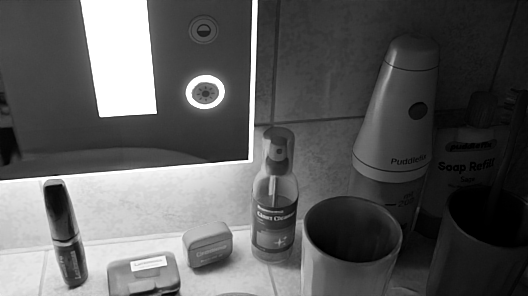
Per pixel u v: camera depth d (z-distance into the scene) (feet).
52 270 1.670
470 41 1.575
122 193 1.672
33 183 1.593
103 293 1.609
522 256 1.363
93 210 1.690
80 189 1.635
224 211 1.788
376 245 1.497
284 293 1.632
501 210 1.538
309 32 1.468
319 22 1.457
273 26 1.439
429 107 1.440
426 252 1.782
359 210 1.481
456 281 1.469
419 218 1.823
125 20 1.224
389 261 1.313
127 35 1.245
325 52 1.512
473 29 1.553
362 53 1.535
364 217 1.484
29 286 1.620
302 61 1.516
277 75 1.528
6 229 1.673
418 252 1.781
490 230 1.510
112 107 1.345
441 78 1.632
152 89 1.336
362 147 1.524
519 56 1.636
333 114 1.639
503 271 1.394
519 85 1.700
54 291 1.608
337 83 1.578
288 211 1.595
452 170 1.683
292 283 1.663
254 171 1.713
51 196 1.424
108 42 1.247
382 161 1.498
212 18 1.252
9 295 1.592
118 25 1.228
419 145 1.485
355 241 1.537
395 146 1.472
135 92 1.332
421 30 1.525
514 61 1.643
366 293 1.360
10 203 1.620
